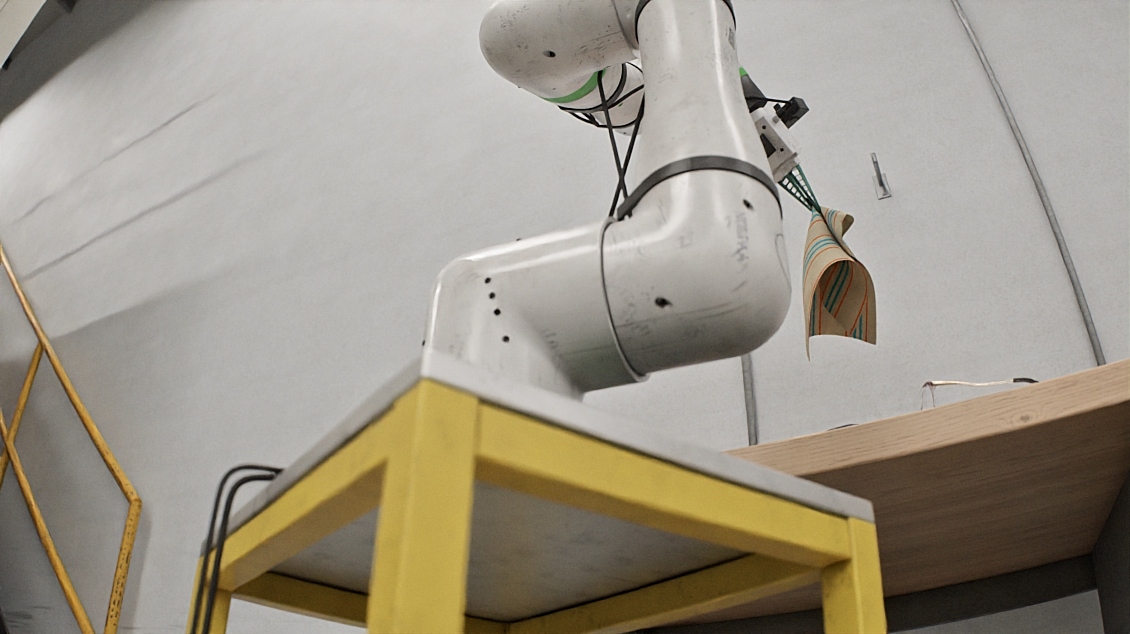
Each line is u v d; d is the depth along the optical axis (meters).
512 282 0.637
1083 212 1.491
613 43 0.878
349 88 3.183
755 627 1.324
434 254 2.390
